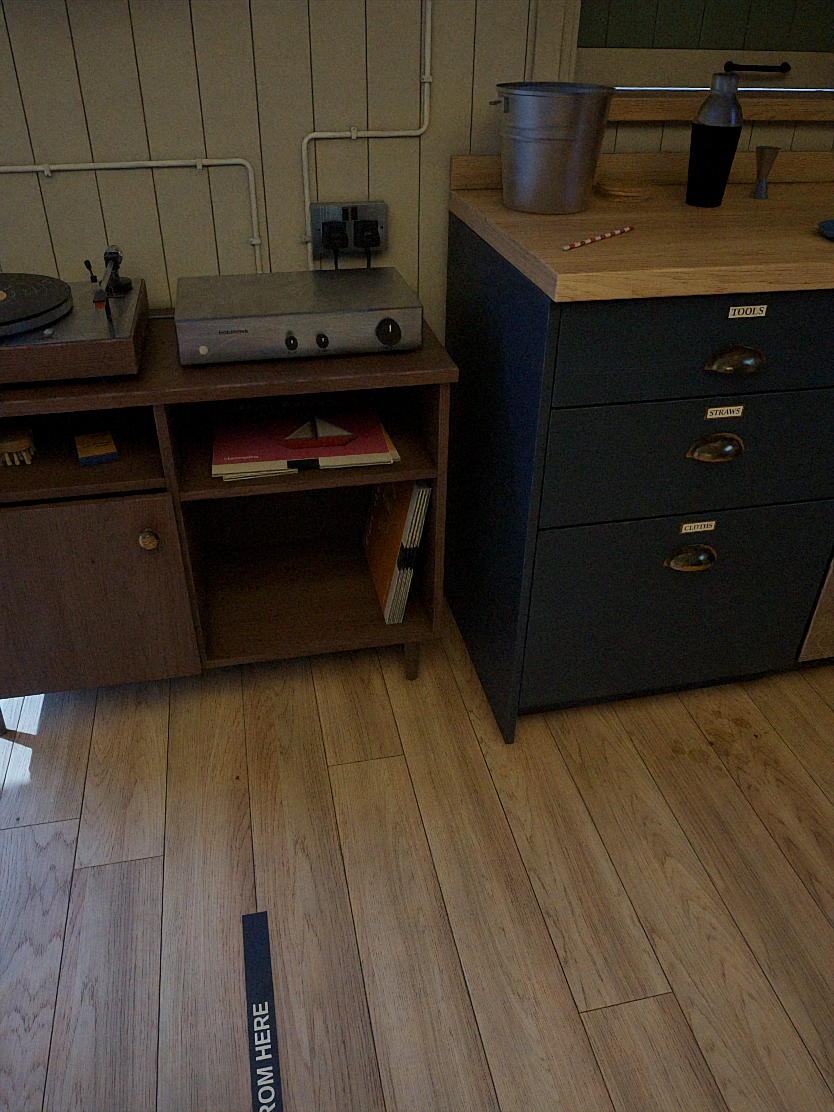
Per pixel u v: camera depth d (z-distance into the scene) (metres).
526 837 1.468
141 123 1.439
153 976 1.249
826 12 1.684
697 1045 1.173
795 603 1.604
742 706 1.744
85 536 1.388
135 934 1.306
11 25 1.322
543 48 1.495
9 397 1.257
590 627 1.523
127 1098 1.107
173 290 1.604
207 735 1.662
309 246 1.604
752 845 1.456
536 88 1.462
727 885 1.390
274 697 1.754
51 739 1.646
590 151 1.378
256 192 1.540
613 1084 1.130
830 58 1.729
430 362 1.390
